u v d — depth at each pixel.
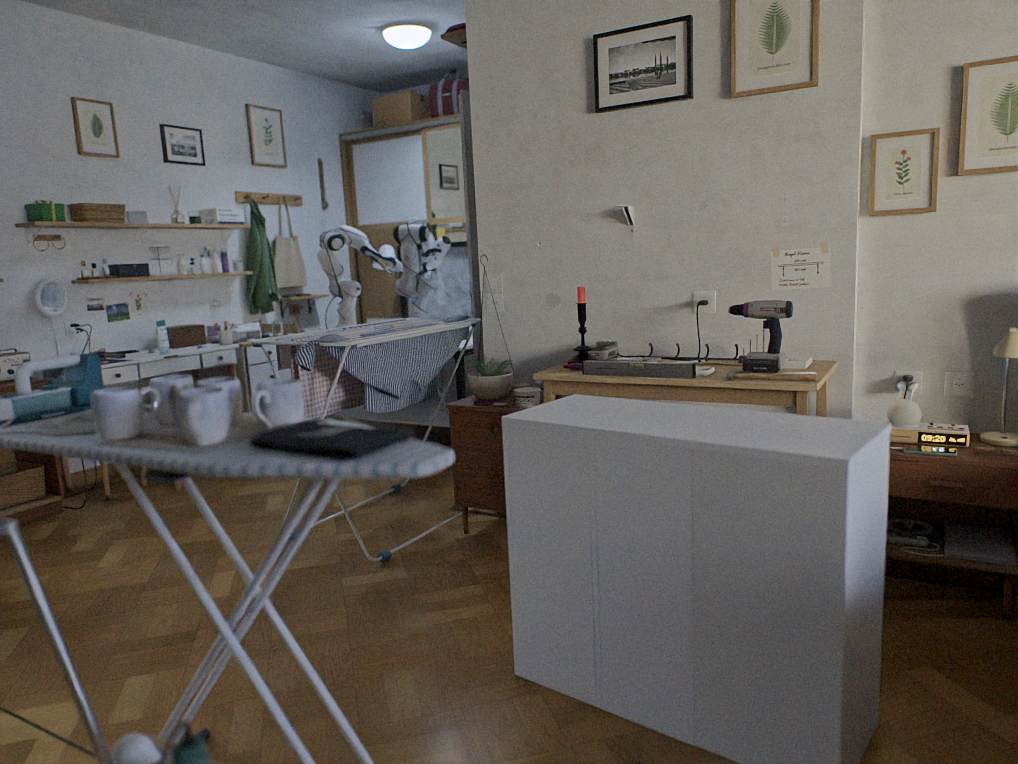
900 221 2.658
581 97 3.099
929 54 2.531
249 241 5.345
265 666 2.312
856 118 2.615
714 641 1.758
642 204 3.047
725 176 2.867
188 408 1.312
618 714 1.976
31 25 4.092
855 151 2.634
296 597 2.786
